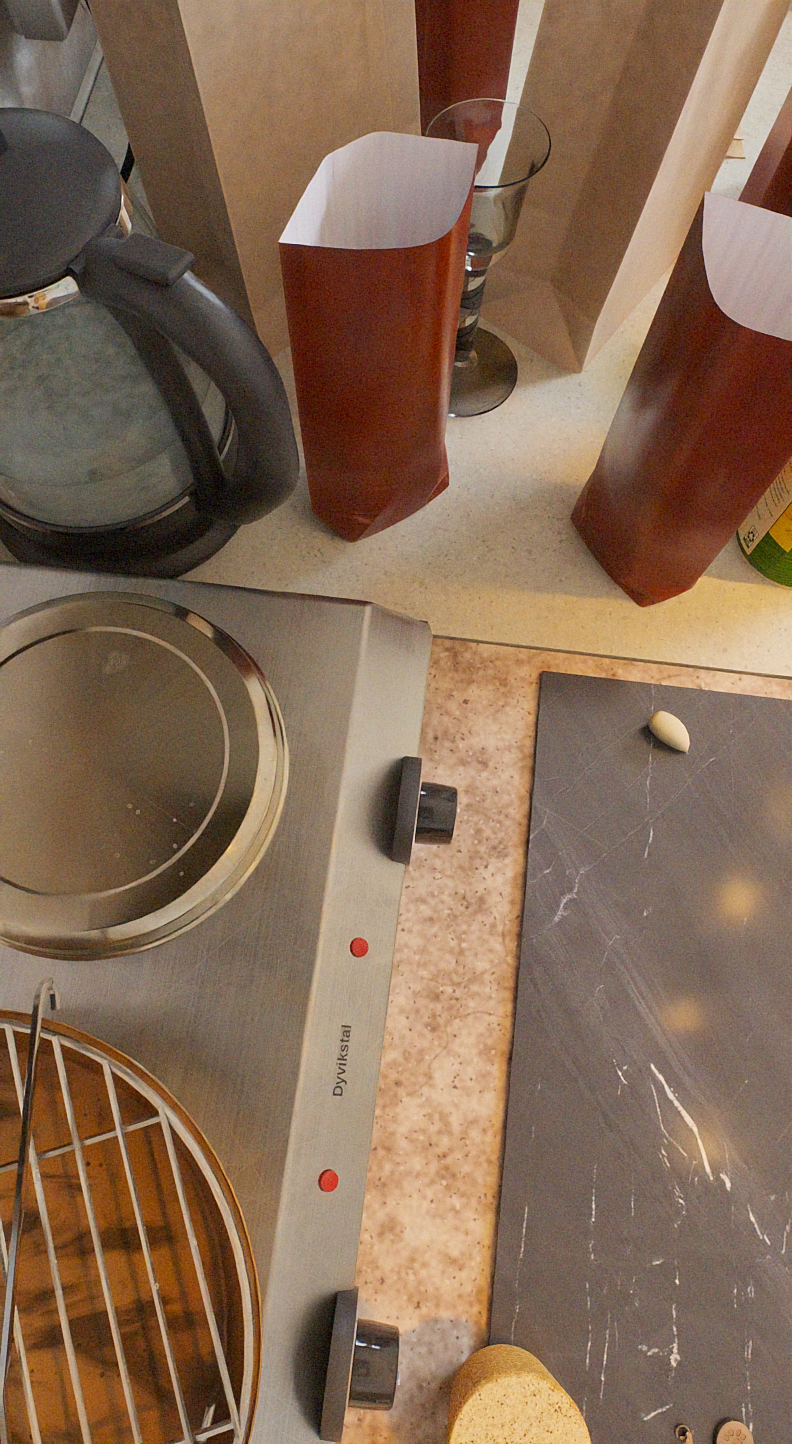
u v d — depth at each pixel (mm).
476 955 462
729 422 372
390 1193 425
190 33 383
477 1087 441
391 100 501
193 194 508
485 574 531
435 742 499
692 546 463
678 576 495
